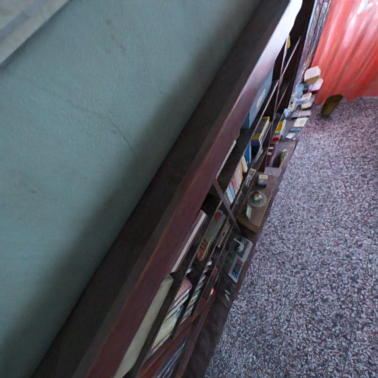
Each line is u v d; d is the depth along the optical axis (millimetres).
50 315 347
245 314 1463
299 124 1446
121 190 395
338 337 1058
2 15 169
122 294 195
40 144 239
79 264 365
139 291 197
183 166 381
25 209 250
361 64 1564
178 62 410
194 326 829
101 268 395
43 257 296
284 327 1251
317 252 1348
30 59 204
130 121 352
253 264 1634
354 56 1543
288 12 324
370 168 1399
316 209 1512
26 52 199
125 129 348
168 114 442
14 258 260
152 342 369
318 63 1763
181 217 227
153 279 218
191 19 398
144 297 214
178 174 377
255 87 308
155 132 424
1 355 292
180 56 409
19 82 203
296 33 663
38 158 243
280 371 1150
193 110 533
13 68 195
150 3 304
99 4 242
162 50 359
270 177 1038
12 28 179
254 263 1632
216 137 239
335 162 1609
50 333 362
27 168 236
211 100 475
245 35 573
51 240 298
